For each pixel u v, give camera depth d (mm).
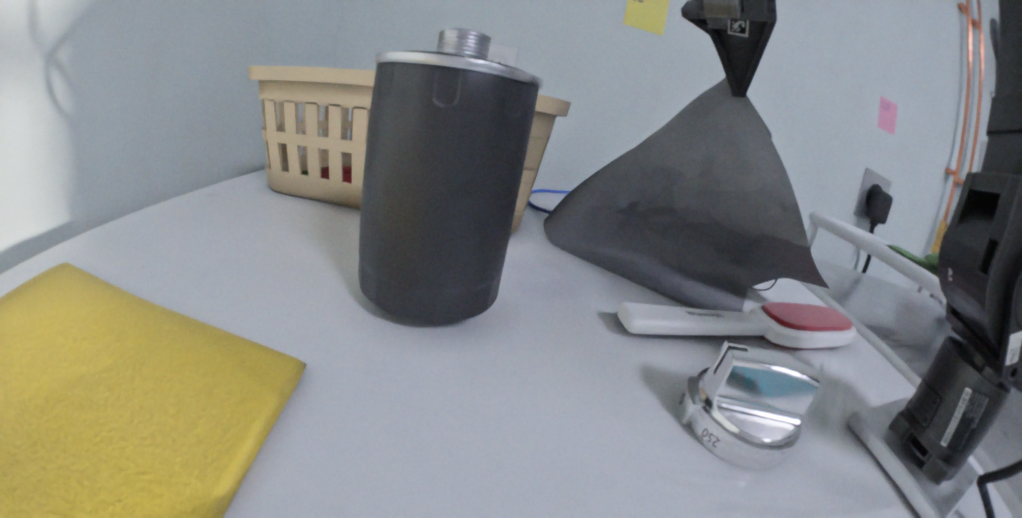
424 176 142
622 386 160
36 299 76
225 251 200
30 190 142
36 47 106
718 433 122
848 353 214
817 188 612
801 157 598
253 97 455
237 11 357
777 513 91
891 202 540
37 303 74
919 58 447
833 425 136
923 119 497
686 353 194
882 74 494
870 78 506
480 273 168
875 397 158
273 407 103
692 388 145
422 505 91
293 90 272
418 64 128
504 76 134
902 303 394
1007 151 54
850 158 577
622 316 203
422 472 103
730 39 197
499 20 592
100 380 74
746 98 227
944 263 102
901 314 338
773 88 564
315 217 283
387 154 144
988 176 68
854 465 107
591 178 312
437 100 132
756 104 581
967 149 474
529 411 138
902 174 557
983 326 64
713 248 309
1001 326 54
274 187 317
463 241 155
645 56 585
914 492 73
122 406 72
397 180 145
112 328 96
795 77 548
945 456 71
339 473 94
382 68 139
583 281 264
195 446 76
